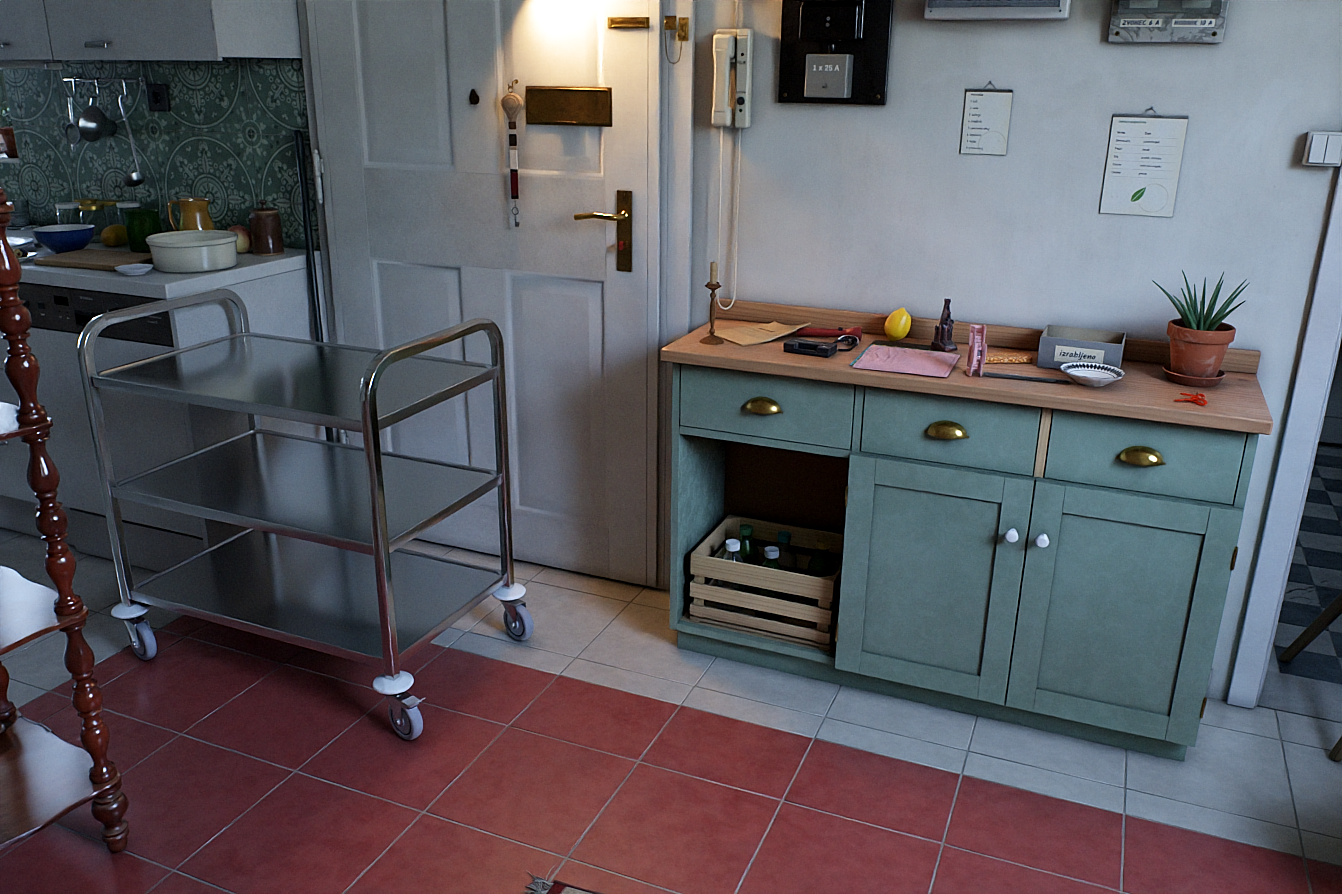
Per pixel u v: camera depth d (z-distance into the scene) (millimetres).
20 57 3025
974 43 2346
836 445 2397
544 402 3040
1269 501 2388
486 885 1961
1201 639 2192
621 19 2596
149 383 2423
